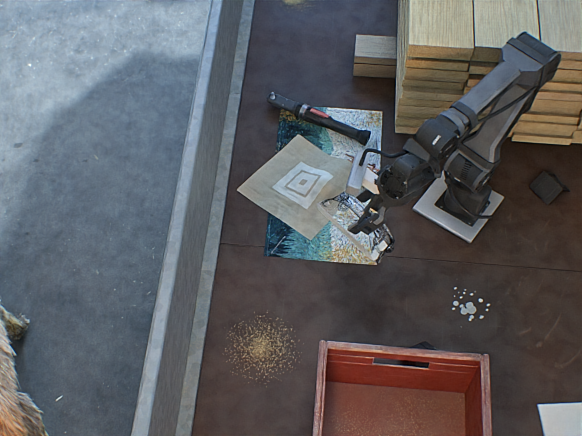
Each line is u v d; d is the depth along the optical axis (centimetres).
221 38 193.2
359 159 170.1
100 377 247.1
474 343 180.3
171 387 161.4
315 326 182.5
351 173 167.8
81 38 314.3
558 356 178.8
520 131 196.7
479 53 176.8
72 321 256.2
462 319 183.2
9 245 269.6
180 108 297.4
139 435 140.0
